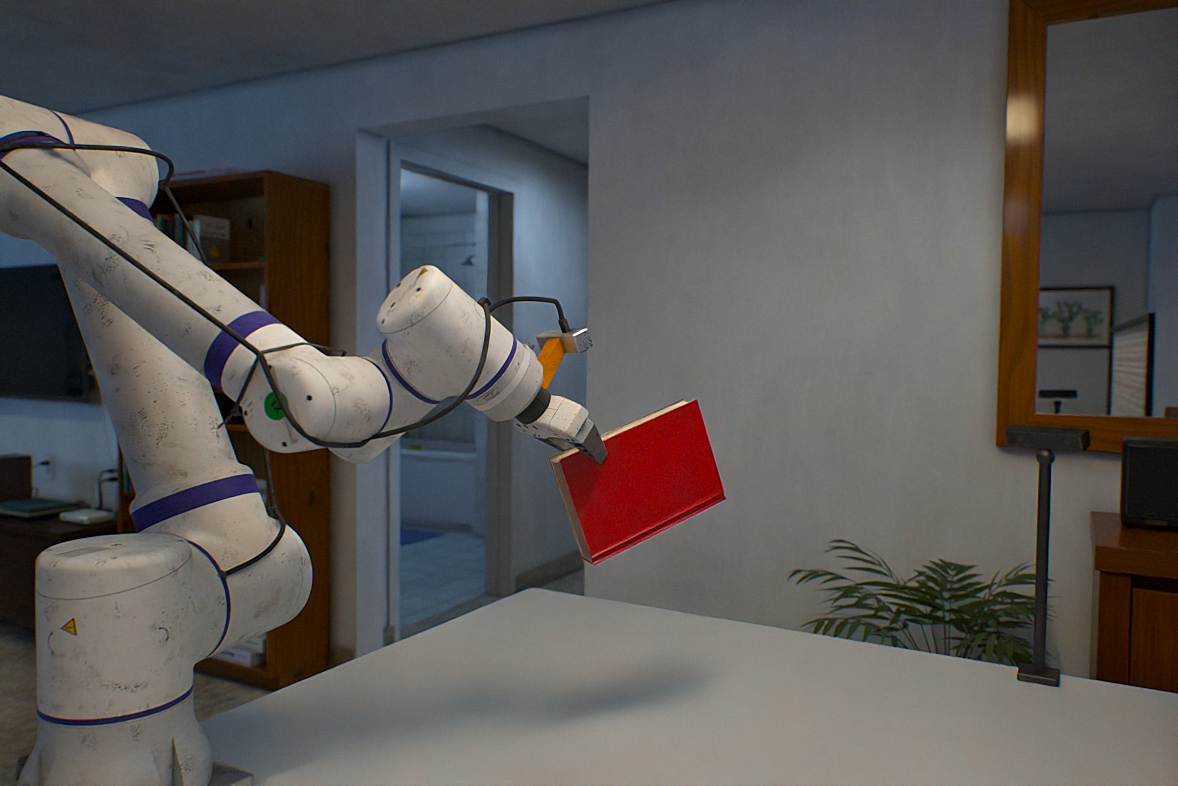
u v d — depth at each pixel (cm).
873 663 152.4
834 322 255.6
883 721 128.3
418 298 99.0
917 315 245.0
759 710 131.8
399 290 104.1
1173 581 182.6
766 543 267.1
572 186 503.9
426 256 716.2
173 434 114.8
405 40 312.7
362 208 341.1
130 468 115.7
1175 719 130.1
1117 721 129.2
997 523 237.2
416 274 103.4
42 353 420.4
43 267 417.9
